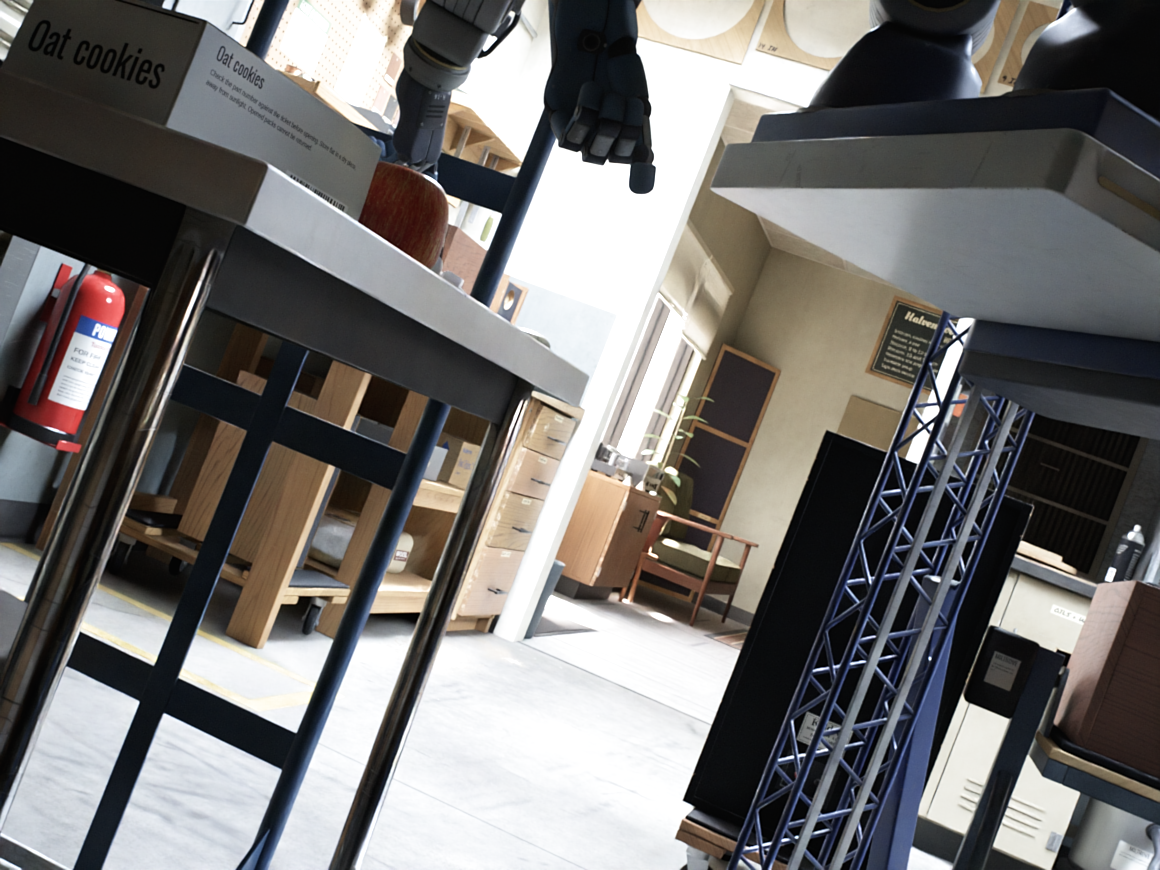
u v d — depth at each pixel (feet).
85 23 2.360
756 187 4.255
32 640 2.114
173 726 8.308
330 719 9.913
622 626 23.909
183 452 13.679
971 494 8.904
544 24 17.905
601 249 17.401
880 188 3.737
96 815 4.970
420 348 3.110
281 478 11.886
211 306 2.272
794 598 9.074
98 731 7.683
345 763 8.949
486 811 9.115
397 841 7.802
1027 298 4.307
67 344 10.743
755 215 33.870
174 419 13.320
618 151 2.983
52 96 2.116
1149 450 15.210
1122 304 3.945
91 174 2.236
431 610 3.787
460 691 12.754
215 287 2.261
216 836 6.806
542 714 13.189
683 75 17.404
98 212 2.226
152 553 13.398
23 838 5.917
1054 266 3.827
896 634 5.110
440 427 4.833
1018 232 3.638
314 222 2.198
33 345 11.056
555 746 11.977
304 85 11.703
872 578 5.247
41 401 10.732
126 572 12.237
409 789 8.927
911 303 35.925
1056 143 3.232
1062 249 3.636
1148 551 14.362
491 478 3.790
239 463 4.995
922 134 3.772
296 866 6.823
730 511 36.468
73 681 8.425
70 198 2.240
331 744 9.269
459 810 8.894
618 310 17.265
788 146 4.179
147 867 6.118
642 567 29.705
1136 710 8.200
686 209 17.385
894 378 35.848
